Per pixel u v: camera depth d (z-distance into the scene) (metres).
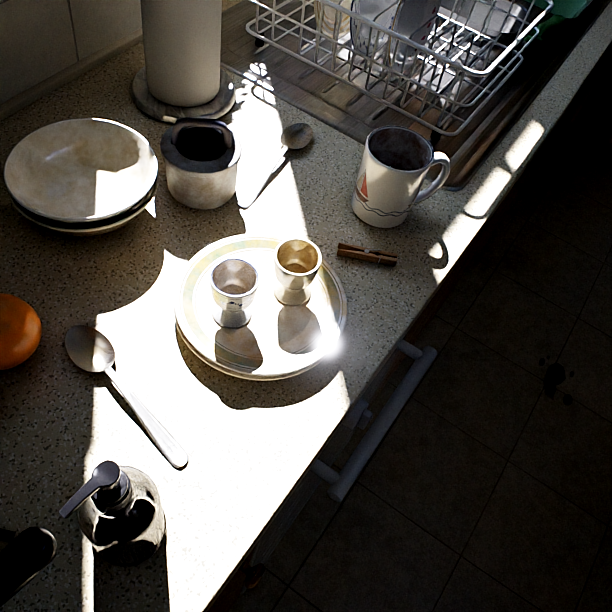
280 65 0.888
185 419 0.541
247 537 0.489
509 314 1.844
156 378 0.560
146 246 0.650
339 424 0.573
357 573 1.344
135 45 0.862
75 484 0.494
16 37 0.695
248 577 0.717
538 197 2.185
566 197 2.207
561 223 2.120
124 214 0.617
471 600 1.341
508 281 1.923
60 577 0.452
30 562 0.375
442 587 1.350
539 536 1.449
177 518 0.490
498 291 1.893
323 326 0.598
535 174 1.251
